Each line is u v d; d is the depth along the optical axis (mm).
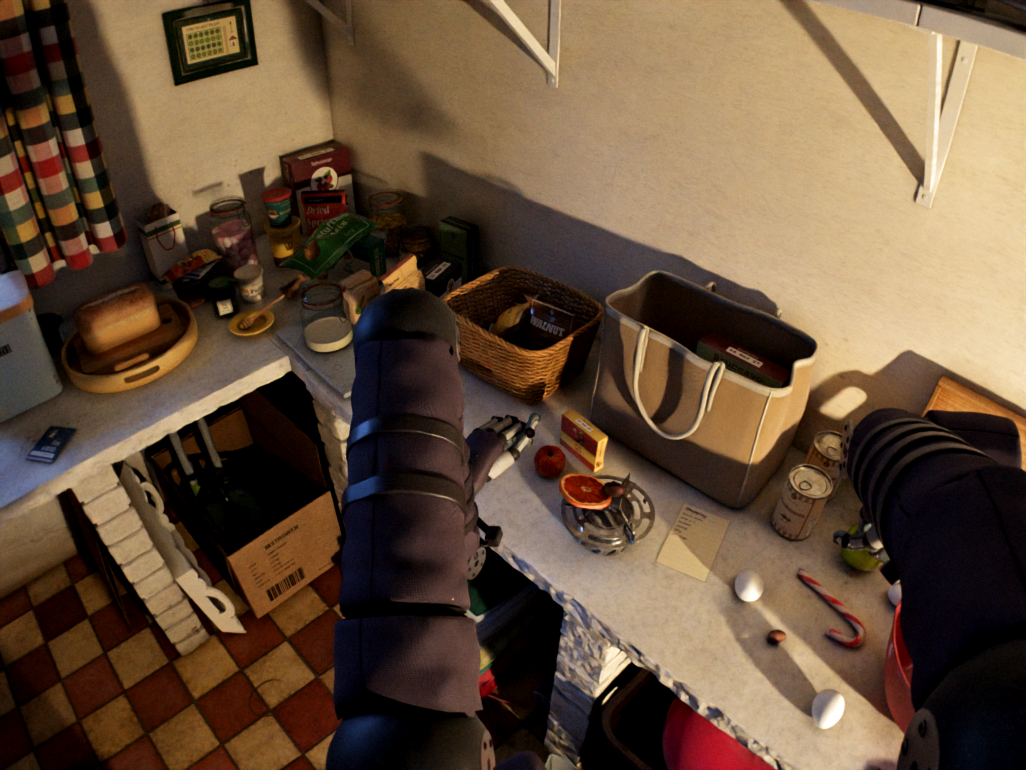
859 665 856
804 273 1048
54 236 1413
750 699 827
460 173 1581
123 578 1828
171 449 1861
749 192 1056
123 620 1710
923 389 970
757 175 1030
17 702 1463
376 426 490
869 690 824
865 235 937
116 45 1339
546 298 1415
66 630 1664
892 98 809
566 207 1382
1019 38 425
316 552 1822
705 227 1154
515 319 1324
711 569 1004
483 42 1323
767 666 866
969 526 213
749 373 1081
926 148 735
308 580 1850
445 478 484
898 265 918
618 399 1163
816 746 766
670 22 1005
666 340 1027
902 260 909
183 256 1657
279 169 1851
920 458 298
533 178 1412
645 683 1196
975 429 417
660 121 1116
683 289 1188
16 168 1202
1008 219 761
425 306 558
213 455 1833
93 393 1320
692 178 1126
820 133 916
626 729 1268
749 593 928
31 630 1645
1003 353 843
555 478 1158
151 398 1310
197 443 1929
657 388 1087
